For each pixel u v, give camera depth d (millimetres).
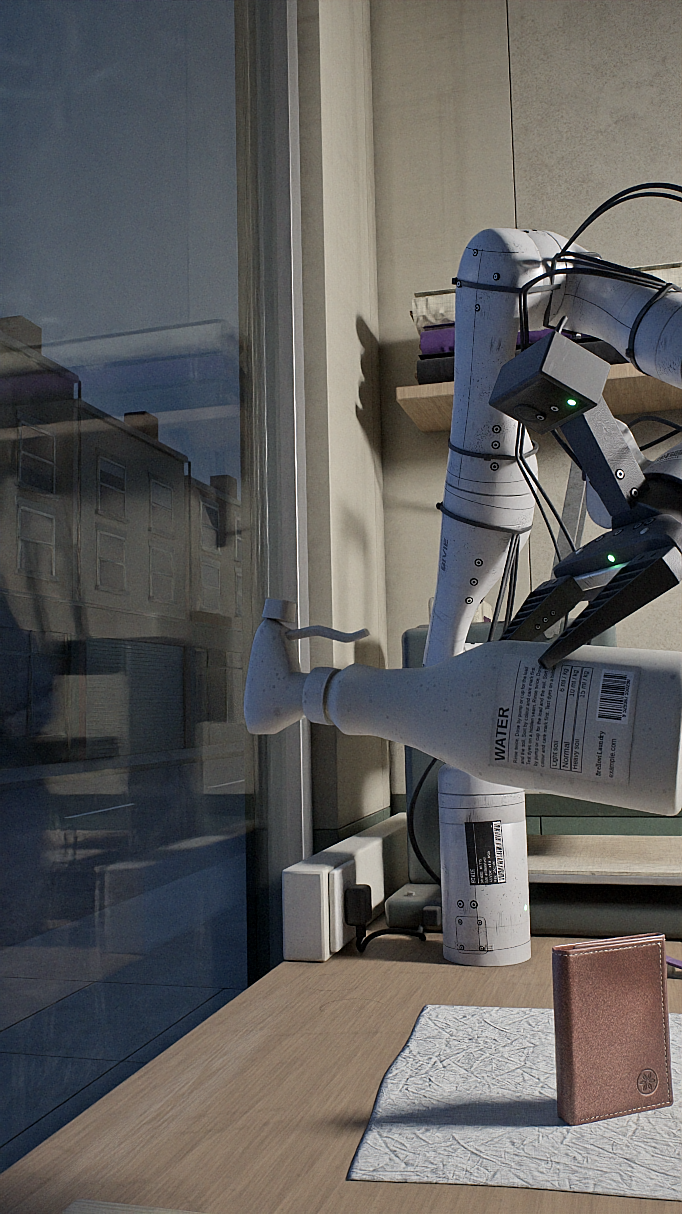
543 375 638
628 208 1690
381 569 1716
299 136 1505
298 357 1446
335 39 1593
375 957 1102
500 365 953
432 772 1321
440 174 1781
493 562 1027
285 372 1429
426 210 1782
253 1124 670
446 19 1803
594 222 1703
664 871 1147
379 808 1623
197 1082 748
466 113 1778
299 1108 695
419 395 1546
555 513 955
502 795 1072
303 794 1373
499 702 611
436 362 1555
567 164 1724
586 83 1727
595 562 686
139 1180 595
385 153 1811
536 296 933
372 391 1717
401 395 1553
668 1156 608
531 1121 663
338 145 1579
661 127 1688
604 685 590
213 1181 591
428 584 1722
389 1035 843
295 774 1374
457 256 1760
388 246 1794
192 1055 806
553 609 696
